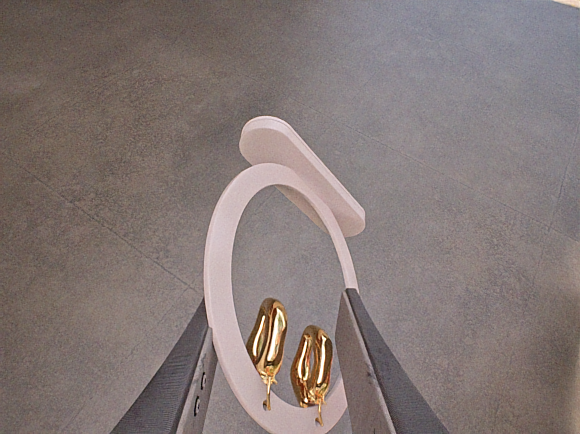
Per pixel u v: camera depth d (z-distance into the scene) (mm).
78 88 446
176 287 319
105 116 424
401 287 334
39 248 330
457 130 453
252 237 351
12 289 308
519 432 277
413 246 359
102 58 480
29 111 419
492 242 368
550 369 304
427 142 438
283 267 337
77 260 326
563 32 598
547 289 344
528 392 293
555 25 608
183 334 84
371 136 437
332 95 472
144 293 314
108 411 265
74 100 434
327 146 423
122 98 442
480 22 597
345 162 412
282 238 353
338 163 410
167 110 436
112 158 391
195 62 489
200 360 78
